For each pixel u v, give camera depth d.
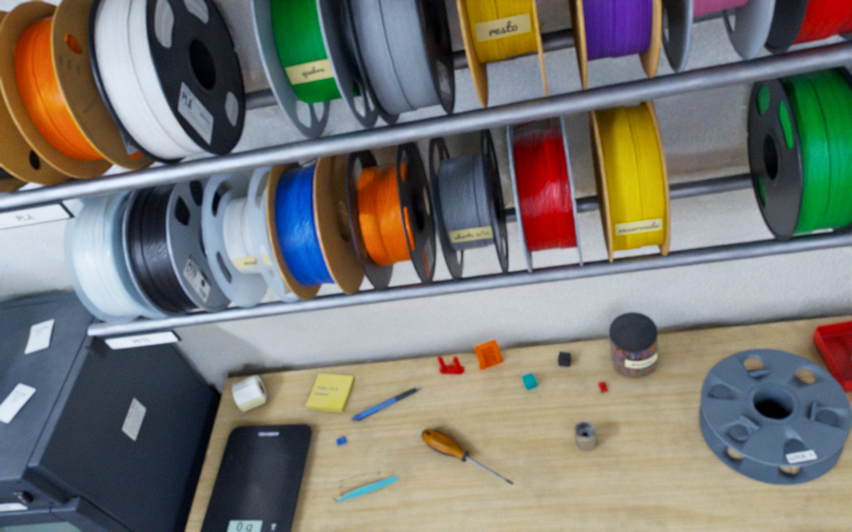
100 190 0.822
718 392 1.161
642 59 0.720
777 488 1.045
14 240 1.203
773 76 0.666
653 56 0.646
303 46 0.681
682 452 1.114
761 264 1.154
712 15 0.748
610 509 1.084
